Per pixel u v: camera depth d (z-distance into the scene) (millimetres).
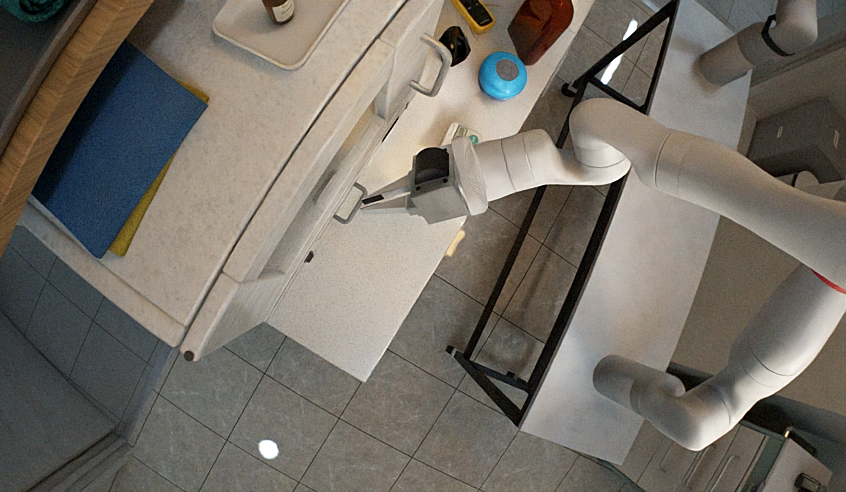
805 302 344
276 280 497
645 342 860
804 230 277
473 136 698
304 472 1511
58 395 1262
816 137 1385
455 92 722
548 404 826
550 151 477
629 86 1740
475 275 1620
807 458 878
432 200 523
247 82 341
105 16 201
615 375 763
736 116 918
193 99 306
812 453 1056
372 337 693
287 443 1506
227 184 337
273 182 349
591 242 1475
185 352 326
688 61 901
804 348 347
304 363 1526
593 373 839
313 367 1530
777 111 1736
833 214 250
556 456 1649
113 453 1295
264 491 1486
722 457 1048
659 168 394
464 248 1616
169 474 1433
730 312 1333
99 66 215
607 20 1738
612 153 453
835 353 850
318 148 349
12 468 840
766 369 384
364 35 356
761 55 727
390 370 1568
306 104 348
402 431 1567
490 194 514
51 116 198
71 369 1386
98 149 292
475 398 1608
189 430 1454
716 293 1454
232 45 339
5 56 188
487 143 509
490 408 1615
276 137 344
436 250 711
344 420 1539
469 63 727
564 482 1653
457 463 1592
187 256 331
